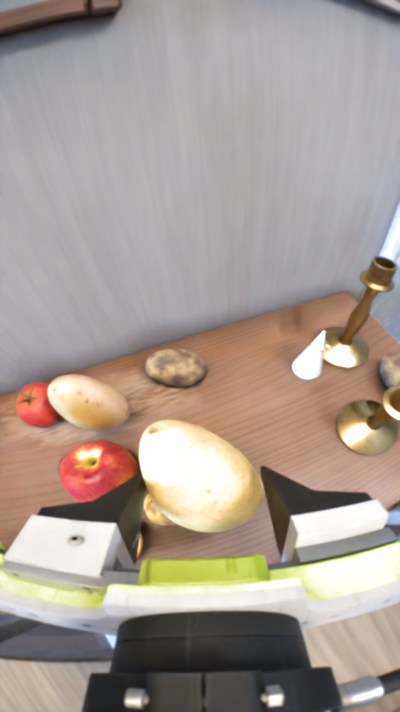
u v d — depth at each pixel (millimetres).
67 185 194
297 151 227
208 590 54
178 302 362
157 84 141
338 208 308
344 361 367
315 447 304
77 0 50
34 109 127
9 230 205
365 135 219
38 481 292
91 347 373
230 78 148
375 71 144
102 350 386
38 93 117
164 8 78
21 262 236
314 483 277
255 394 356
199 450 133
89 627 55
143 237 267
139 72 128
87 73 116
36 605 54
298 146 222
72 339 348
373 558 70
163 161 205
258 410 341
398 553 69
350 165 254
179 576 58
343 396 343
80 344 360
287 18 93
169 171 215
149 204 238
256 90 162
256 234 309
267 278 380
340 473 280
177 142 193
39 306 287
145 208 240
